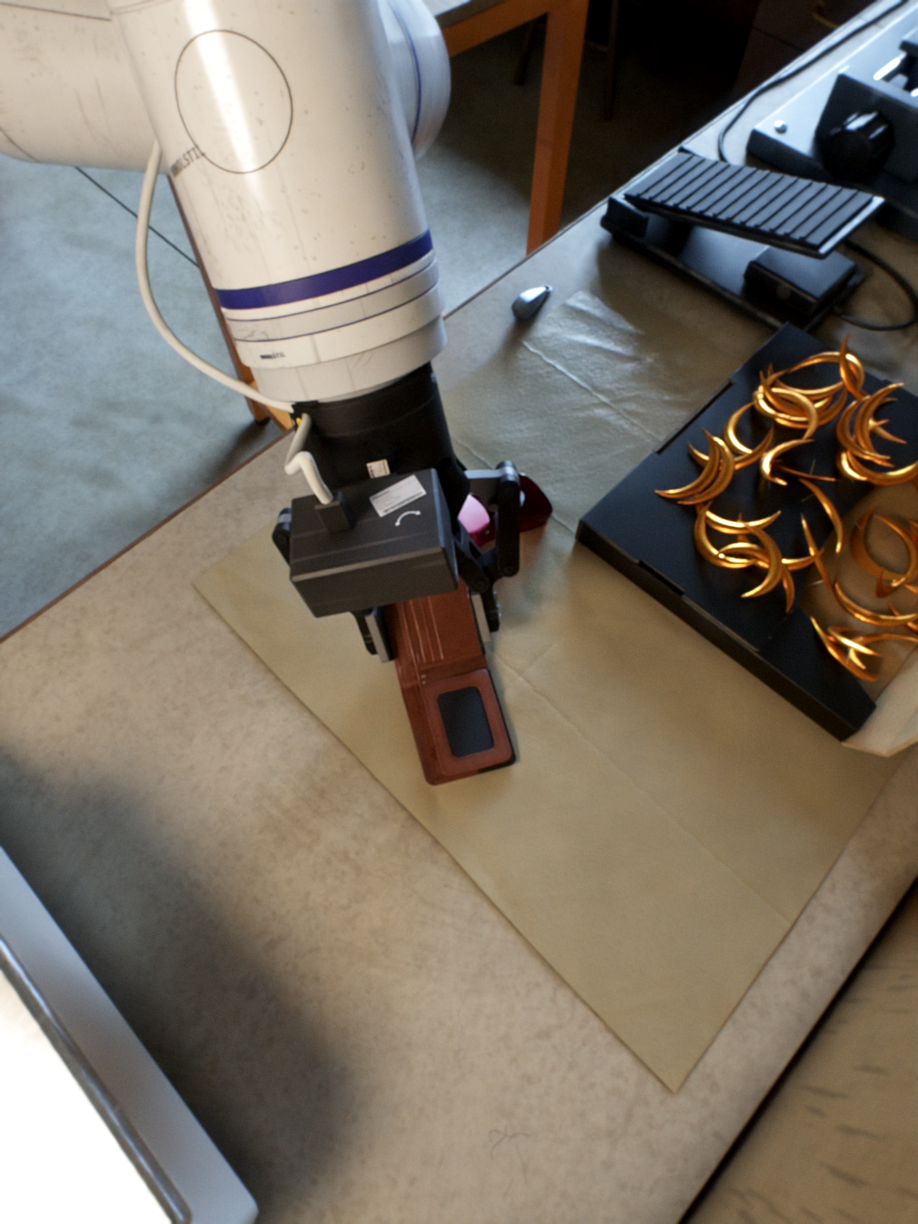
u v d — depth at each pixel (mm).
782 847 436
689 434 535
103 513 1611
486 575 432
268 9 260
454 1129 377
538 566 517
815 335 614
